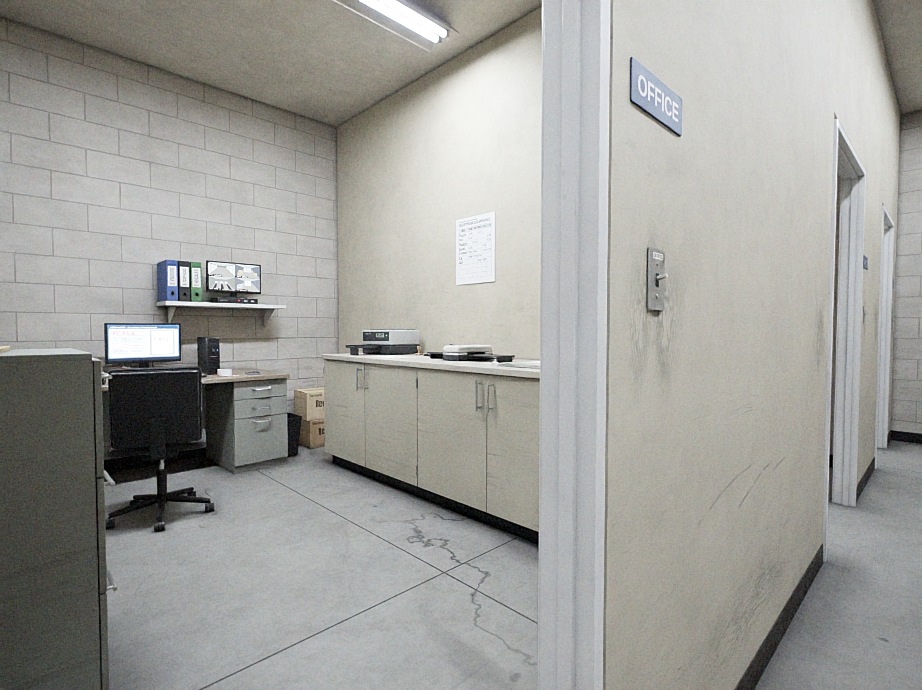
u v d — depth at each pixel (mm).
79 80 3494
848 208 2956
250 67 3820
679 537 1028
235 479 3504
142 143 3774
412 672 1536
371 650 1641
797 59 1663
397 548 2404
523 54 3204
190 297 3799
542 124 821
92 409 1301
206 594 1987
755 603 1462
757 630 1486
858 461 3095
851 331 2950
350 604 1915
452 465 2799
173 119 3919
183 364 4015
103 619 1331
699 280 1072
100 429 1316
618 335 817
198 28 3324
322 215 4863
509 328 3347
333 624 1786
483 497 2625
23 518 1209
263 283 4464
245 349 4365
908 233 4636
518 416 2435
